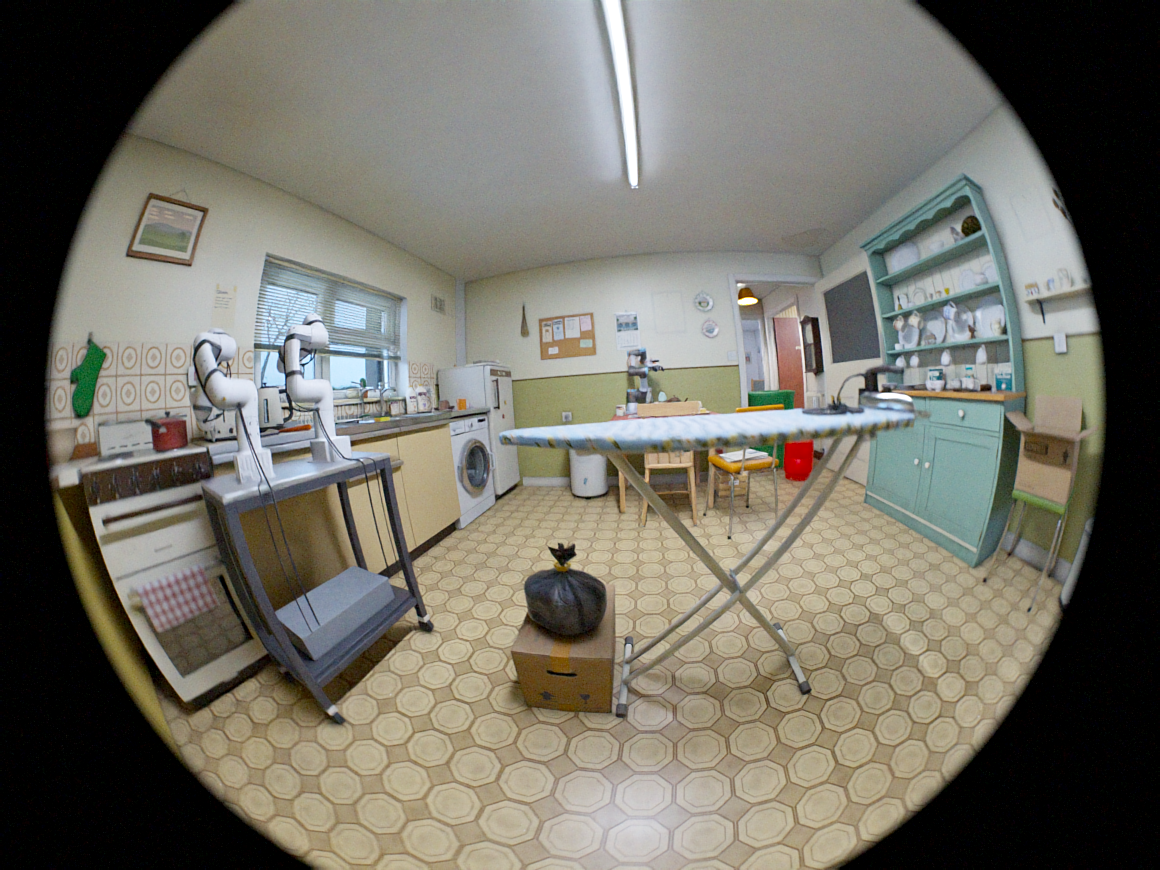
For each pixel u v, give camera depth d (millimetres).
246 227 792
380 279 1997
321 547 928
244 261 847
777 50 442
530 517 2363
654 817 222
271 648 438
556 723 585
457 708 610
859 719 263
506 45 592
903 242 1132
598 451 653
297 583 752
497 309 3233
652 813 236
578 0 386
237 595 425
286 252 1122
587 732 546
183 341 558
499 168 1459
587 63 730
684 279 2815
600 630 719
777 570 1213
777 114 845
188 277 516
